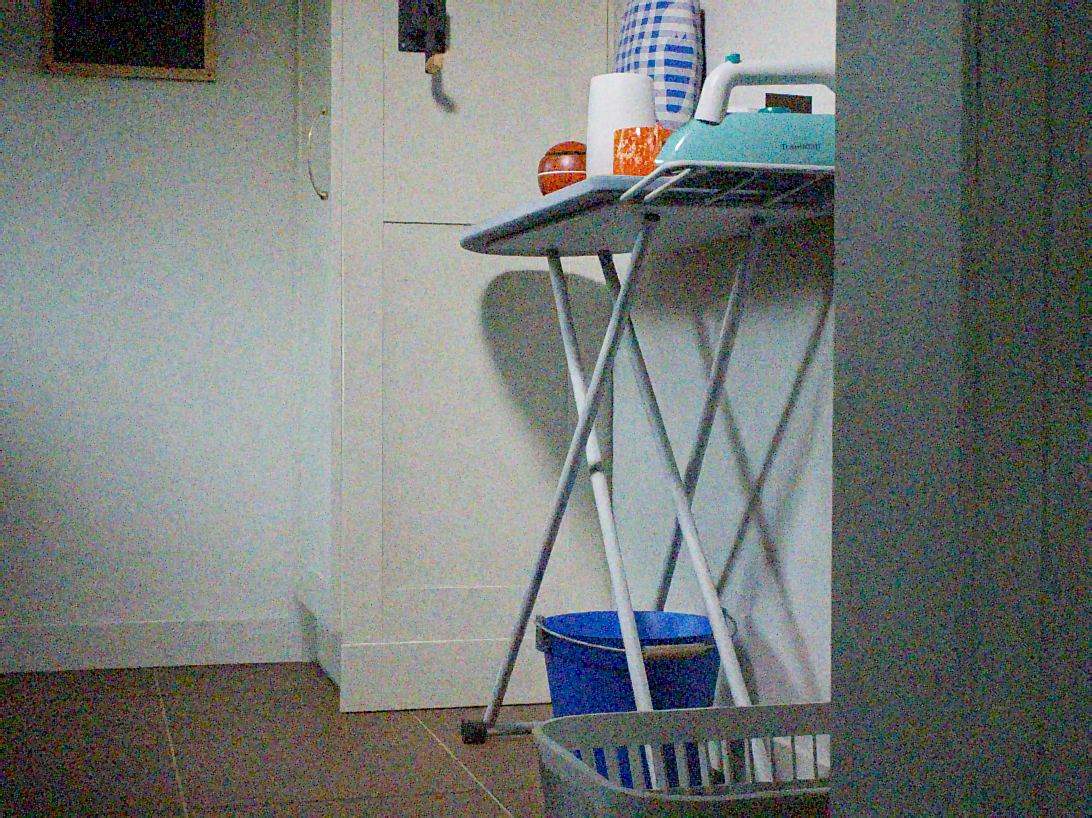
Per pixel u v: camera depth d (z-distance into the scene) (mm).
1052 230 819
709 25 2735
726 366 2393
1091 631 849
